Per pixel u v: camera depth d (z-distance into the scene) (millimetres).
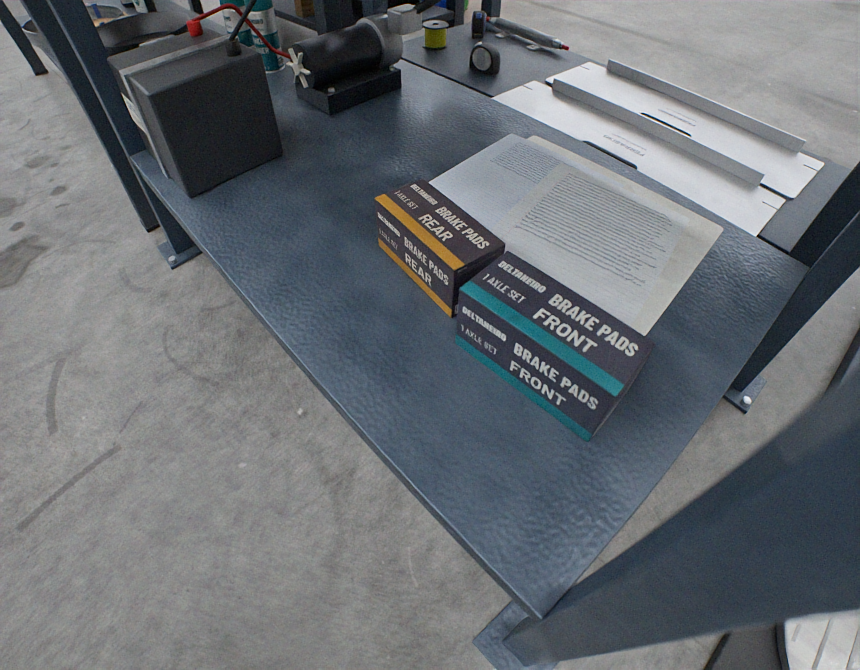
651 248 608
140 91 576
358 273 584
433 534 631
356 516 646
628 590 209
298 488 671
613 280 572
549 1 2108
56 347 829
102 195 1132
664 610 192
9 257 992
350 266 591
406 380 489
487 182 698
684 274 580
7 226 1065
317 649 540
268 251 611
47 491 657
